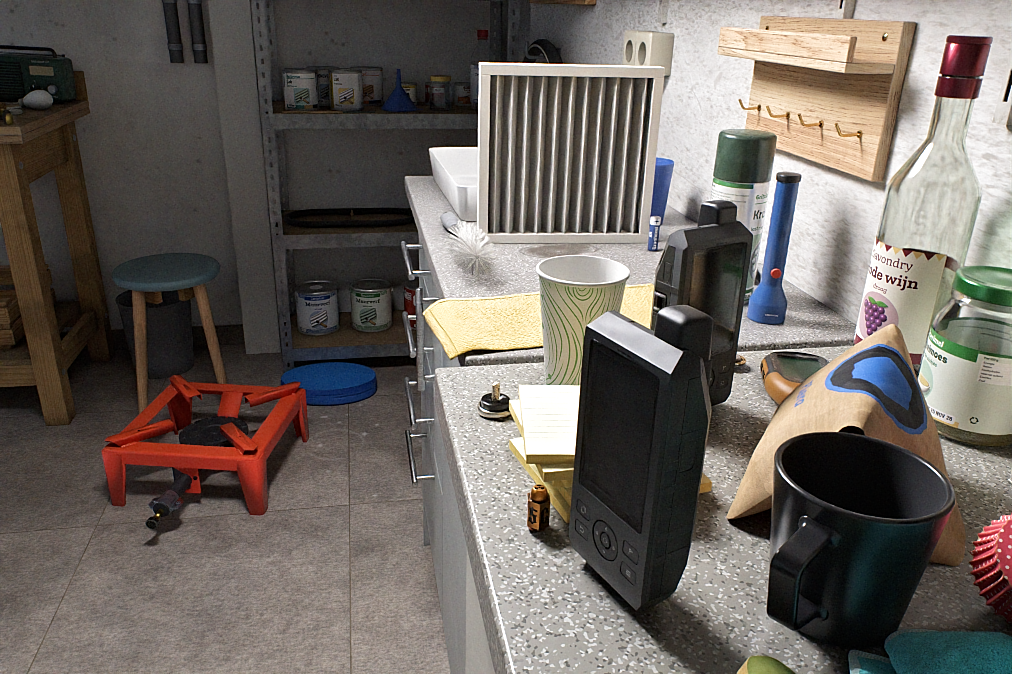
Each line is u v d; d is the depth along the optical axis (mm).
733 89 1171
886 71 802
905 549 391
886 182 845
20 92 2445
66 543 1908
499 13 2726
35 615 1686
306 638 1645
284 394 2276
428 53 2749
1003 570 420
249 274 2832
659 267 615
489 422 648
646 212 1169
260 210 2753
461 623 1166
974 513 546
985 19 704
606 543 451
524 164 1127
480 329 844
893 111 820
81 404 2553
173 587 1776
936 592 471
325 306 2789
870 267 728
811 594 420
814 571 413
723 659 418
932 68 770
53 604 1718
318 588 1785
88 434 2381
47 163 2403
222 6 2492
